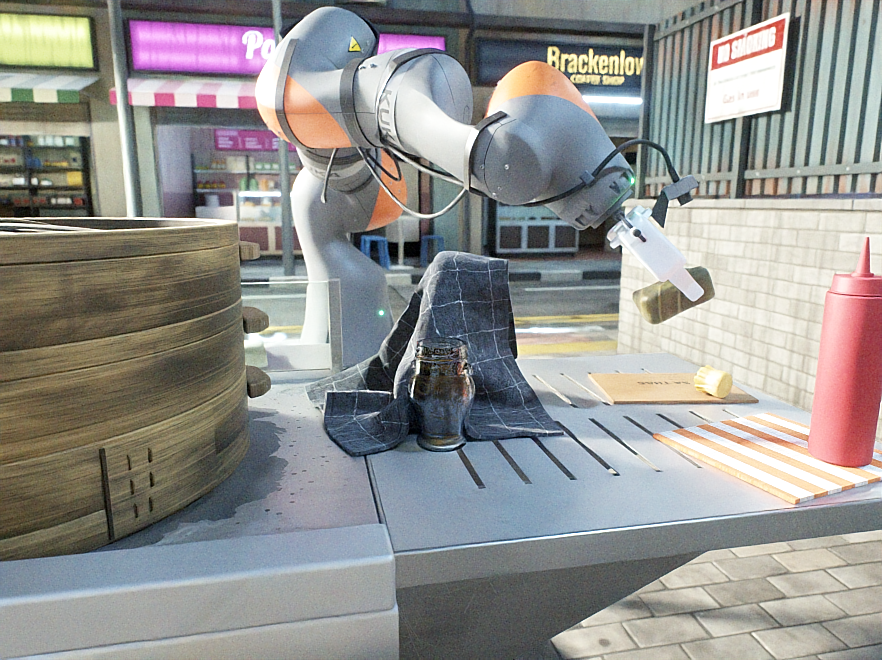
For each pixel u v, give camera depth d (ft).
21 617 1.126
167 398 1.606
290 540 1.311
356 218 4.387
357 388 2.615
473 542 1.524
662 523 1.616
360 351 4.438
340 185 3.959
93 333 1.423
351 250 4.519
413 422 2.194
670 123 12.613
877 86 8.055
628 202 13.512
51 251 1.337
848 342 1.862
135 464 1.534
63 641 1.149
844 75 8.537
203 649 1.205
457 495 1.767
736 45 10.324
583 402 2.584
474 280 2.409
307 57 2.992
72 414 1.412
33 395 1.353
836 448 1.922
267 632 1.225
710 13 11.175
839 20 8.642
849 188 8.530
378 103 2.756
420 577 1.498
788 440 2.135
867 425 1.889
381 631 1.275
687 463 1.984
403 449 2.094
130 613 1.165
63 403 1.396
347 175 3.854
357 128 2.893
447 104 2.600
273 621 1.225
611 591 2.018
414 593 1.875
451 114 2.577
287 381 2.864
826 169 8.827
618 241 2.525
